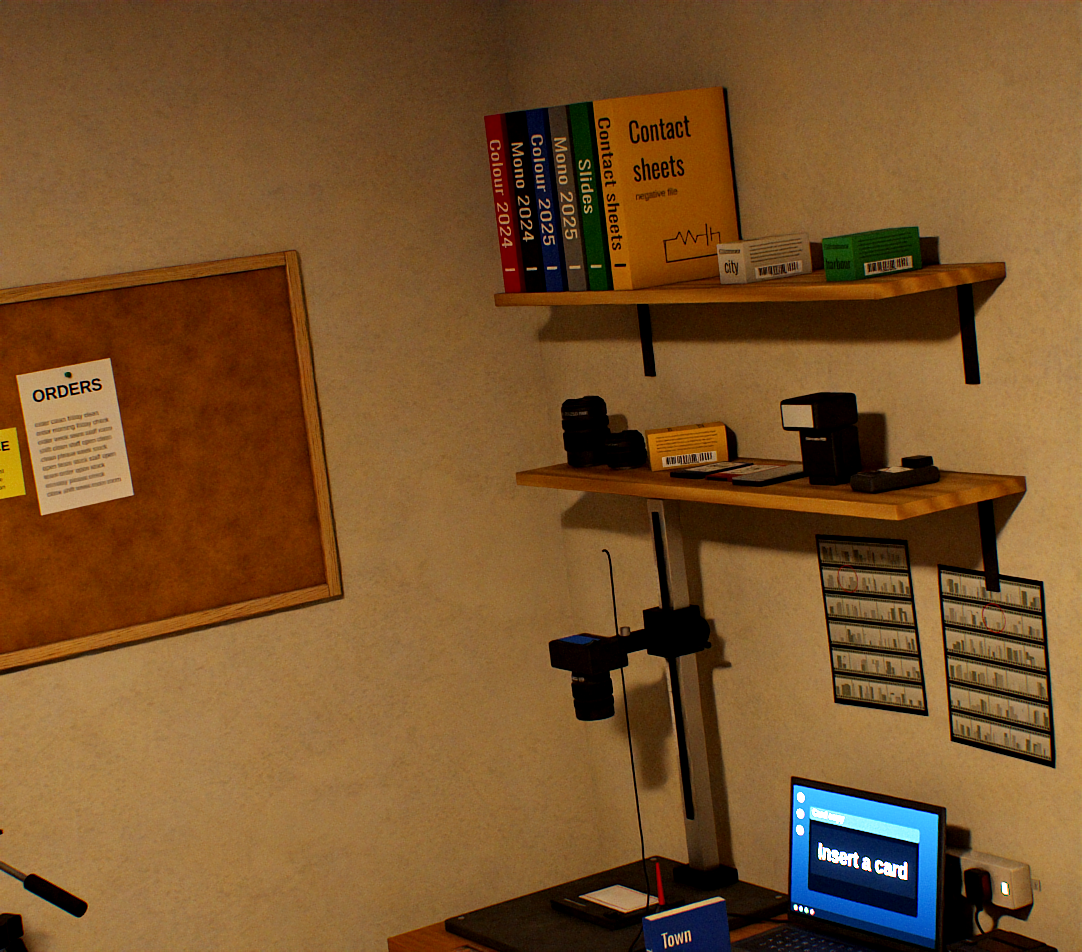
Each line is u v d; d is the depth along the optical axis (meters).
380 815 4.126
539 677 4.278
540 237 3.795
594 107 3.621
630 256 3.616
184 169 3.892
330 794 4.075
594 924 3.797
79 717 3.841
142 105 3.851
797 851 3.698
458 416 4.170
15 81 3.744
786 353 3.700
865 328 3.544
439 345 4.145
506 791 4.253
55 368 3.778
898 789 3.655
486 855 4.237
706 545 3.947
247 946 4.009
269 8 3.957
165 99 3.870
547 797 4.297
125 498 3.848
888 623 3.608
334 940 4.091
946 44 3.316
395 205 4.090
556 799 4.307
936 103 3.350
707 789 3.919
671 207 3.653
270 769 4.016
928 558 3.514
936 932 3.471
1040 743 3.385
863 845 3.586
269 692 4.008
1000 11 3.226
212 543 3.928
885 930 3.551
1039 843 3.426
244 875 4.000
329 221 4.028
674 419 3.961
